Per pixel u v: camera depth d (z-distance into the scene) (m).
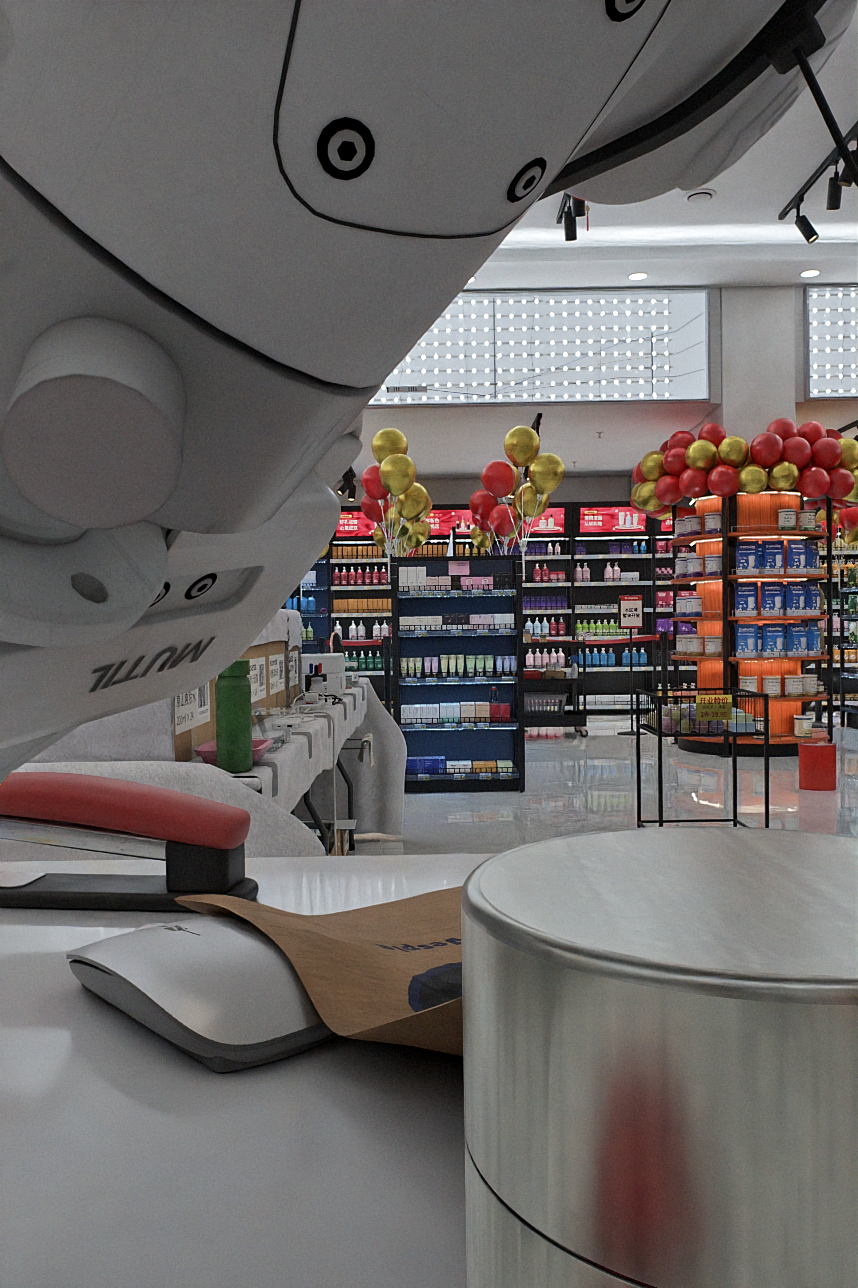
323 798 4.864
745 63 0.141
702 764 7.194
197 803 0.457
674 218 6.882
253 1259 0.199
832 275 7.493
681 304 7.744
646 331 7.750
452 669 6.137
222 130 0.102
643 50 0.116
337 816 4.869
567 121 0.116
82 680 0.207
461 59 0.102
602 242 7.294
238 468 0.133
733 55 0.146
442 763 6.154
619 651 11.503
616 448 9.718
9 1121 0.258
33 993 0.349
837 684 11.514
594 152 0.156
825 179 6.310
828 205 5.982
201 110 0.101
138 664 0.220
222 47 0.098
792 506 7.692
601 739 8.850
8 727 0.200
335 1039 0.306
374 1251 0.201
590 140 0.155
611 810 5.486
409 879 0.498
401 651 6.488
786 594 7.519
